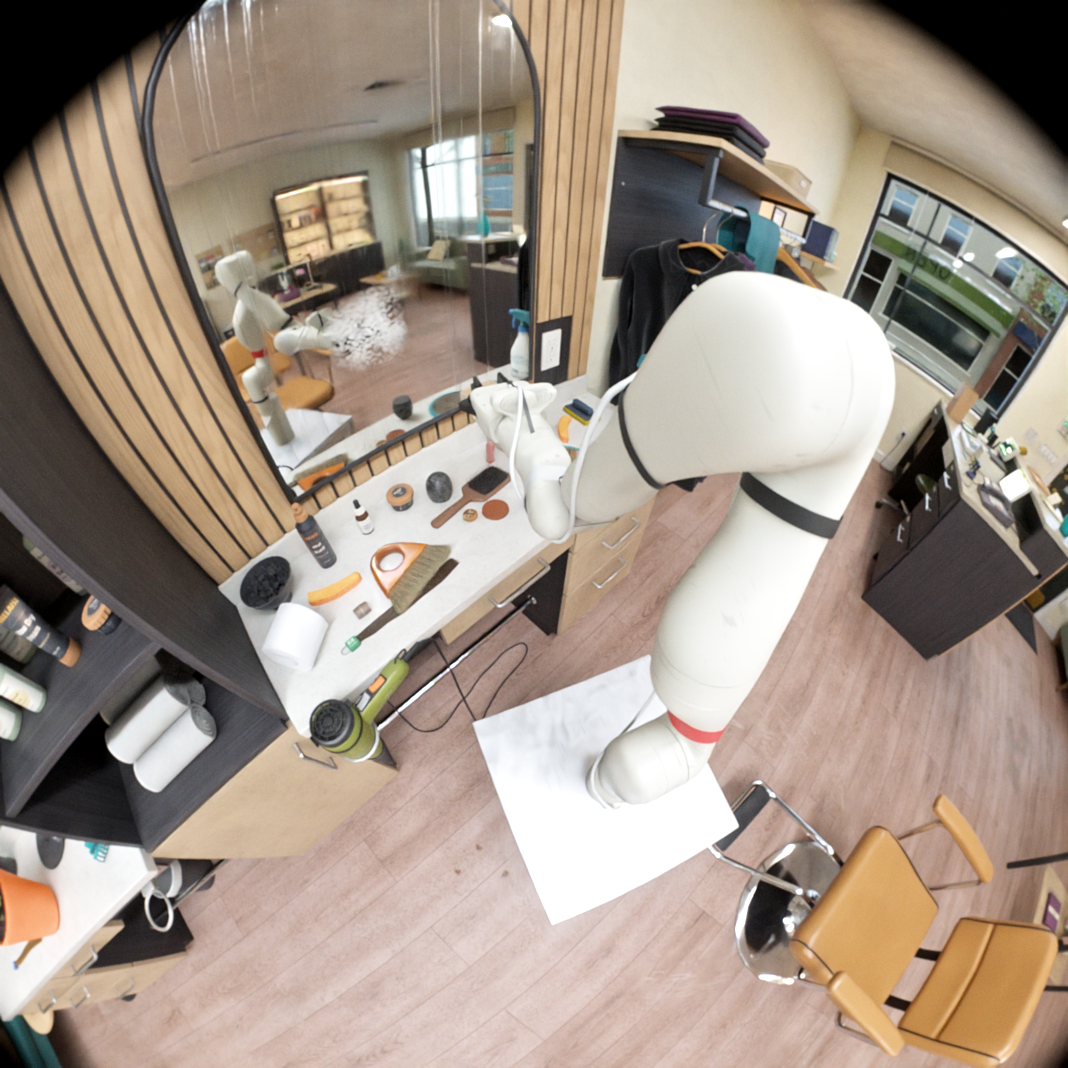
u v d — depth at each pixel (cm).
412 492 86.0
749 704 147.6
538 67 28.1
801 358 9.4
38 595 31.7
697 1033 79.3
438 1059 73.6
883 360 10.3
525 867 114.9
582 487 31.4
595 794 58.5
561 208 61.7
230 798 57.6
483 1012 85.8
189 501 51.7
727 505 209.9
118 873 38.0
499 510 87.3
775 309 9.2
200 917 87.2
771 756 135.7
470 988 90.5
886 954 57.4
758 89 45.6
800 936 66.3
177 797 49.8
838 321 9.4
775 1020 77.7
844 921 64.5
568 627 152.0
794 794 126.9
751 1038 74.9
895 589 158.0
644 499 27.4
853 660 159.0
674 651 25.9
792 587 20.4
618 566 149.6
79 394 25.0
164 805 48.3
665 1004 87.1
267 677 64.7
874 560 196.6
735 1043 74.7
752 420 12.0
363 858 112.2
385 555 79.6
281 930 92.7
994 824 103.7
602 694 77.5
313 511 76.9
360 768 96.1
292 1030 70.5
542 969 95.6
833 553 196.3
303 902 100.2
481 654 156.2
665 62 33.2
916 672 155.3
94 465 30.0
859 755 133.7
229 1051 56.6
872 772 129.1
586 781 66.8
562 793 67.1
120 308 23.0
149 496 44.4
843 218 148.2
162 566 42.8
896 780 125.9
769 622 21.6
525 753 70.9
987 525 99.5
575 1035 81.6
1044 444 122.1
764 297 9.3
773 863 110.8
